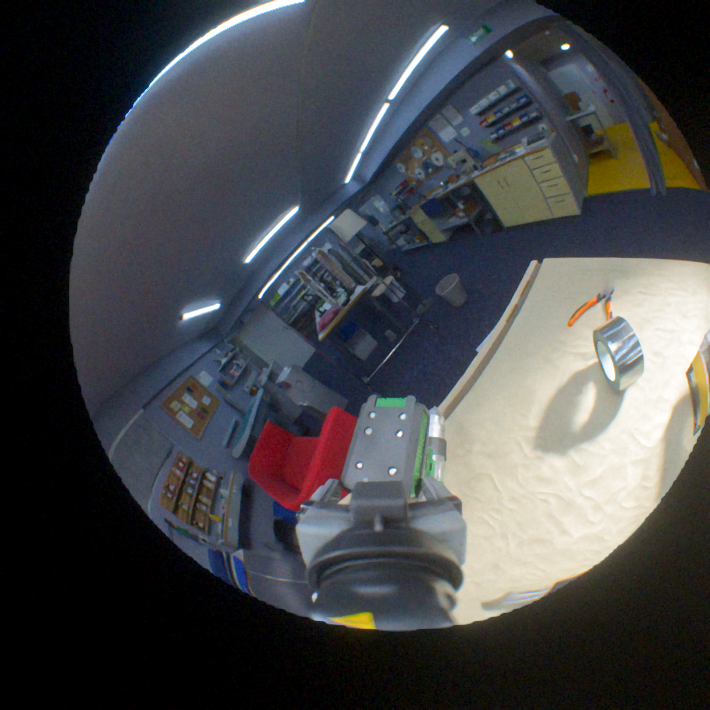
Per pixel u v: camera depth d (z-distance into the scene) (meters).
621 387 0.158
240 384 2.669
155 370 1.089
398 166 3.473
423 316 2.581
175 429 0.912
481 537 0.166
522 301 0.570
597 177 1.544
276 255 3.551
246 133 0.741
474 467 0.302
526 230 2.168
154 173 0.321
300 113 0.957
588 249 1.244
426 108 1.822
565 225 1.649
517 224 2.228
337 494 0.107
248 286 3.365
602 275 0.346
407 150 3.049
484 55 0.821
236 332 3.944
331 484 0.113
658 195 0.604
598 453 0.151
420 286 3.289
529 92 1.074
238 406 2.097
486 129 1.866
